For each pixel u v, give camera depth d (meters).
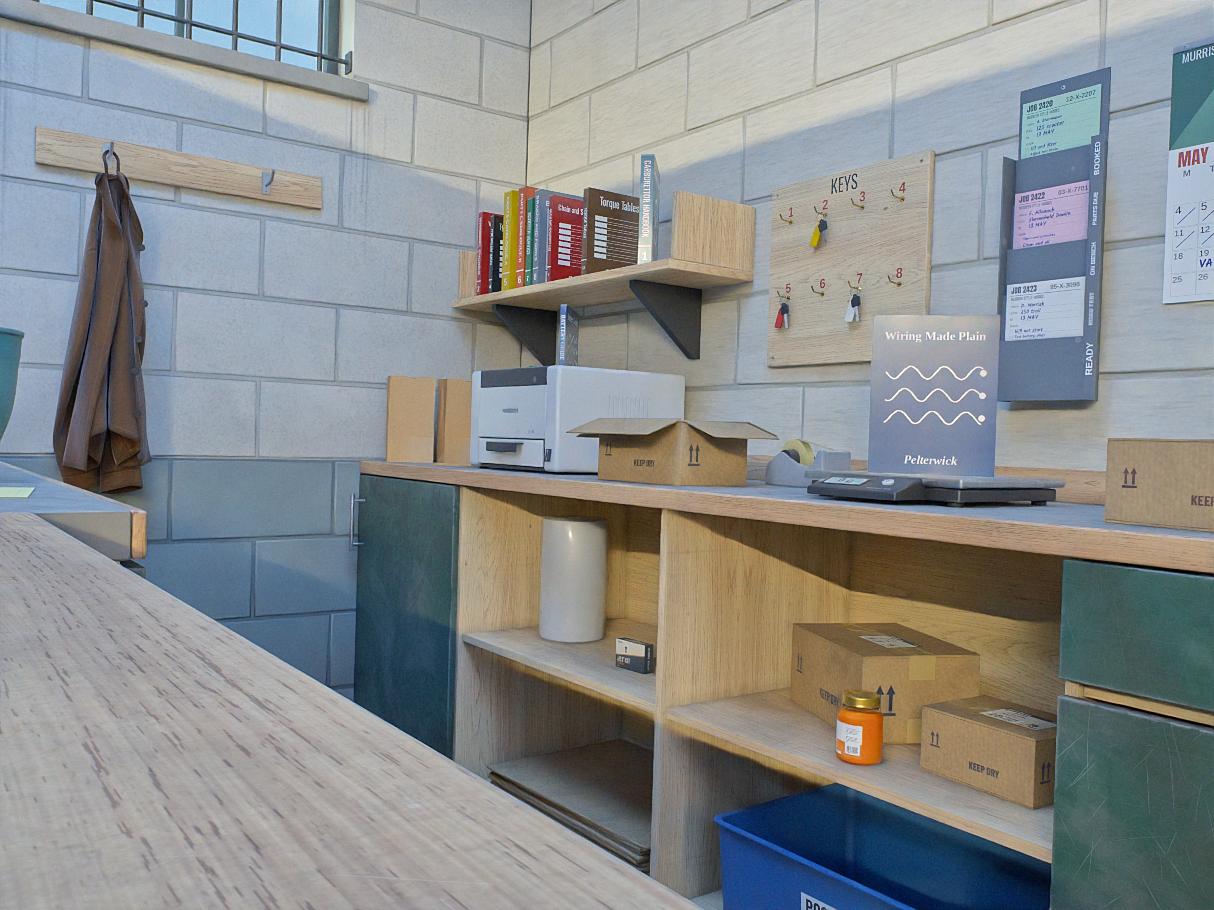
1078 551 1.225
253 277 2.818
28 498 0.891
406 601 2.738
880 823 1.996
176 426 2.711
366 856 0.164
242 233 2.797
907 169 2.078
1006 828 1.345
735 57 2.529
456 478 2.517
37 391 2.516
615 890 0.154
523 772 2.431
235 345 2.796
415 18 3.079
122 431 2.463
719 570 1.967
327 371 2.952
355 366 3.001
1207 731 1.105
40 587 0.418
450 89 3.153
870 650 1.744
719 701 1.957
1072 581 1.230
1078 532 1.225
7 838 0.166
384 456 3.065
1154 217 1.697
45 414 2.528
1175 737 1.131
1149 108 1.710
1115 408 1.747
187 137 2.704
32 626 0.338
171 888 0.150
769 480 2.179
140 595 0.406
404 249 3.081
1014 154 1.907
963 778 1.515
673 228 2.321
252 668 0.289
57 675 0.274
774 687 2.067
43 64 2.501
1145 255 1.709
